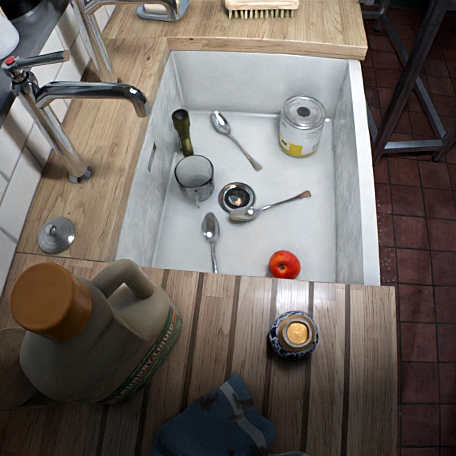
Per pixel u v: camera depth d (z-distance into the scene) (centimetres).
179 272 58.6
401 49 188.5
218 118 101.2
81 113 74.0
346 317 54.5
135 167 71.7
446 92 192.7
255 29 82.8
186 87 97.2
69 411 50.1
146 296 44.0
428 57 205.5
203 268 85.1
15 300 28.0
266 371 51.8
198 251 86.9
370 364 51.4
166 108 87.8
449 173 170.1
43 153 67.3
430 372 132.7
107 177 66.8
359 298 55.6
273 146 98.6
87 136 71.2
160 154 86.4
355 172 72.3
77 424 49.3
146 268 59.1
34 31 58.4
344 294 56.0
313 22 83.5
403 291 147.1
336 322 54.2
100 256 60.3
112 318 33.7
